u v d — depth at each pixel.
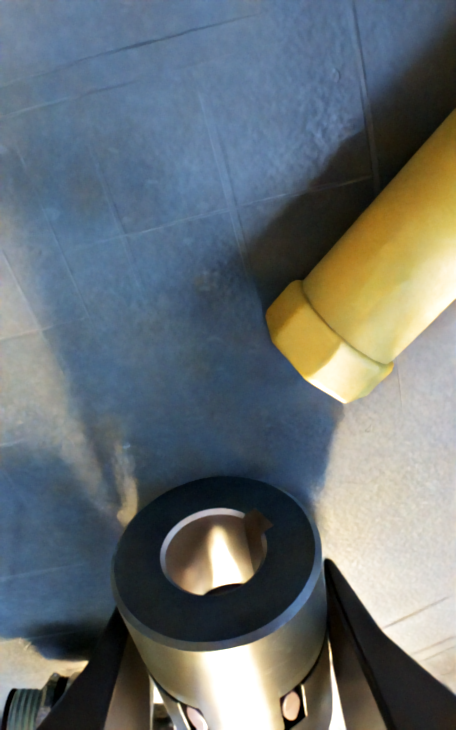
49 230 0.099
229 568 0.134
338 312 0.091
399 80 0.089
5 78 0.085
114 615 0.129
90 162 0.093
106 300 0.107
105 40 0.083
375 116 0.092
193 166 0.095
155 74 0.086
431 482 0.140
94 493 0.134
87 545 0.144
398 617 0.172
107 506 0.137
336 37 0.085
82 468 0.129
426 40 0.086
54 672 0.176
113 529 0.141
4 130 0.089
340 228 0.102
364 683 0.105
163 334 0.112
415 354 0.119
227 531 0.127
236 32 0.084
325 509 0.142
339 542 0.150
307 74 0.088
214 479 0.131
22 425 0.122
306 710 0.124
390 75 0.089
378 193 0.099
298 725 0.125
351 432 0.129
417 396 0.125
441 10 0.084
